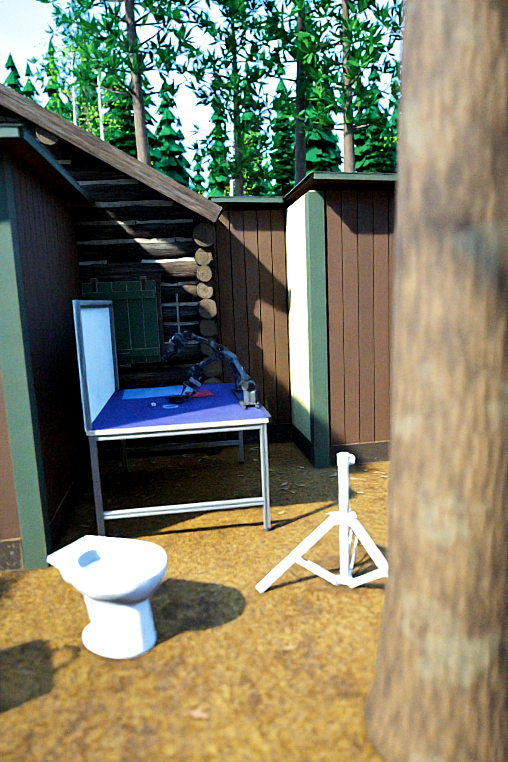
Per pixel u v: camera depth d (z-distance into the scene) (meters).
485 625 1.535
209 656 2.207
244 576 2.838
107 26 11.635
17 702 1.983
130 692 2.016
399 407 1.609
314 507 3.726
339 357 4.463
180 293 4.986
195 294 5.012
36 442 2.947
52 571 2.971
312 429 4.563
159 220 4.906
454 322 1.443
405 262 1.546
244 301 5.186
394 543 1.668
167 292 4.968
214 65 14.930
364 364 4.507
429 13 1.395
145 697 1.988
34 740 1.803
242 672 2.103
